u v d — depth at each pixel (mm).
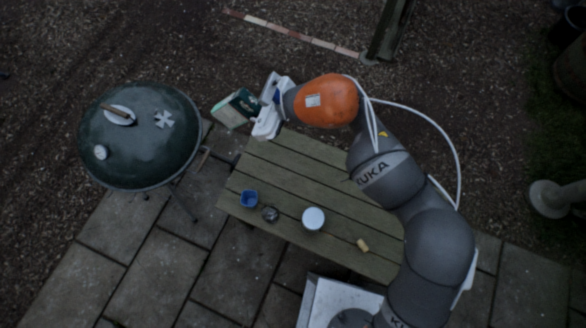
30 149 2125
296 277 1816
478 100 2274
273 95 705
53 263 1840
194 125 1336
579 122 2207
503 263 1847
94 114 1231
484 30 2502
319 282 1128
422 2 2619
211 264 1841
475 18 2557
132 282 1801
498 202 1995
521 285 1802
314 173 1216
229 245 1881
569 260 1856
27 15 2559
